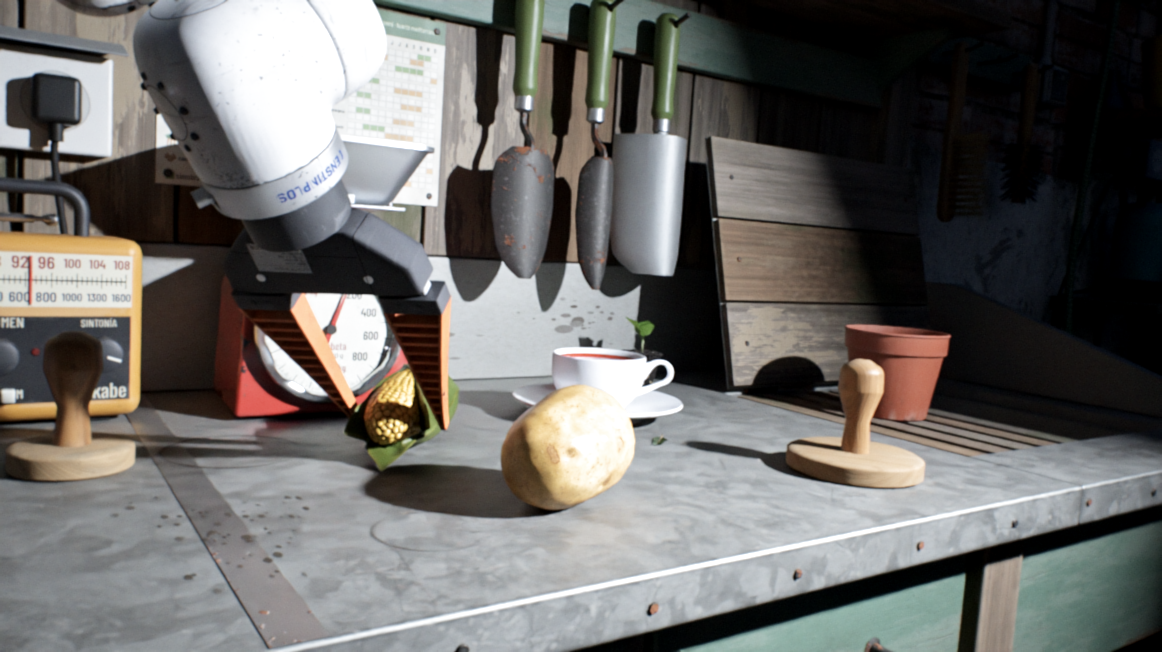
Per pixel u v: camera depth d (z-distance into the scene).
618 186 1.040
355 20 0.444
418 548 0.457
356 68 0.455
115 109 0.774
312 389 0.741
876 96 1.306
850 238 1.165
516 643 0.401
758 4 1.166
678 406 0.816
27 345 0.647
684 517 0.539
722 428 0.818
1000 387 1.210
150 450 0.612
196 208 0.820
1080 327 1.834
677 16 1.032
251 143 0.427
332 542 0.458
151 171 0.795
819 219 1.135
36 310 0.648
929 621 0.645
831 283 1.132
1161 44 1.657
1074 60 1.710
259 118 0.422
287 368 0.729
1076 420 1.076
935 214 1.514
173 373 0.823
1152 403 1.051
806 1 1.138
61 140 0.719
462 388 0.942
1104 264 1.859
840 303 1.145
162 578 0.398
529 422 0.517
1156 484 0.755
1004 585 0.691
